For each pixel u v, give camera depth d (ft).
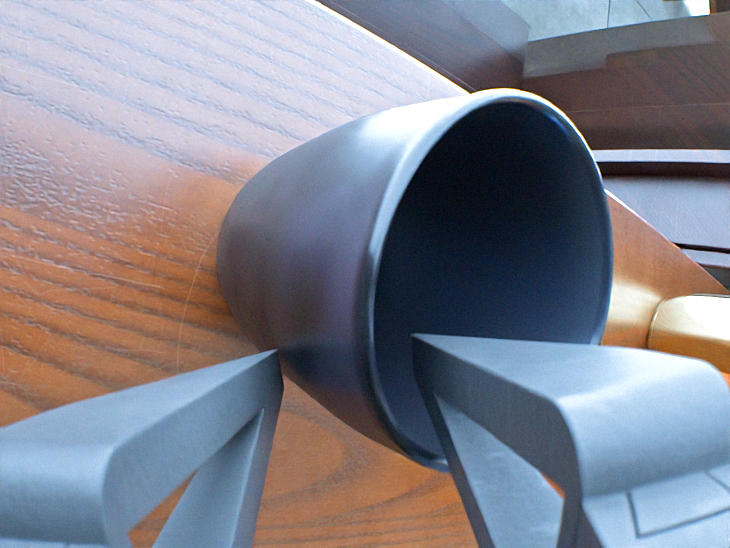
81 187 0.492
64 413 0.213
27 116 0.449
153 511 0.572
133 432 0.184
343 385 0.325
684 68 1.863
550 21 5.904
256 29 0.578
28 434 0.178
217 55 0.556
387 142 0.335
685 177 1.813
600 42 2.204
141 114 0.518
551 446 0.175
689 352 1.148
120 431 0.185
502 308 0.527
